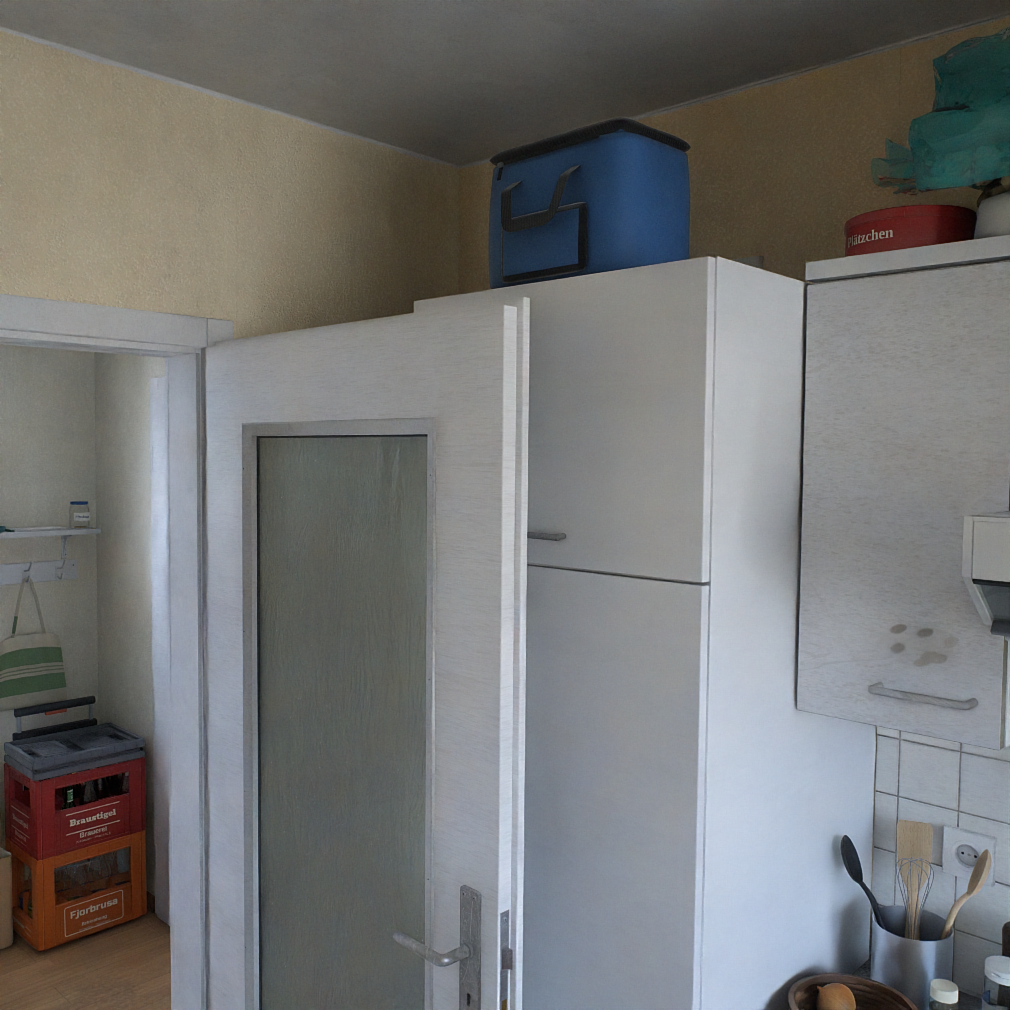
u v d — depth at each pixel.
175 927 2.096
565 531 1.464
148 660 3.688
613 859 1.419
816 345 1.459
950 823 1.660
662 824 1.357
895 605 1.388
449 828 1.451
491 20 1.618
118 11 1.594
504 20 1.617
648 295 1.347
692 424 1.304
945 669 1.342
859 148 1.742
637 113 2.053
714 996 1.367
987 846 1.609
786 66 1.796
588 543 1.434
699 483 1.299
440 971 1.475
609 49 1.729
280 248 2.077
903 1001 1.467
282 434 1.743
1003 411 1.281
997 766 1.605
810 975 1.535
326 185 2.156
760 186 1.879
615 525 1.398
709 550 1.314
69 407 3.874
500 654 1.365
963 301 1.311
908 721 1.379
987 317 1.291
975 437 1.306
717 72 1.828
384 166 2.272
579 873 1.464
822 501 1.459
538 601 1.506
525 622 1.378
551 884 1.504
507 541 1.364
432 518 1.451
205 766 2.010
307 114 2.078
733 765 1.378
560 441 1.465
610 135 1.554
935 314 1.337
